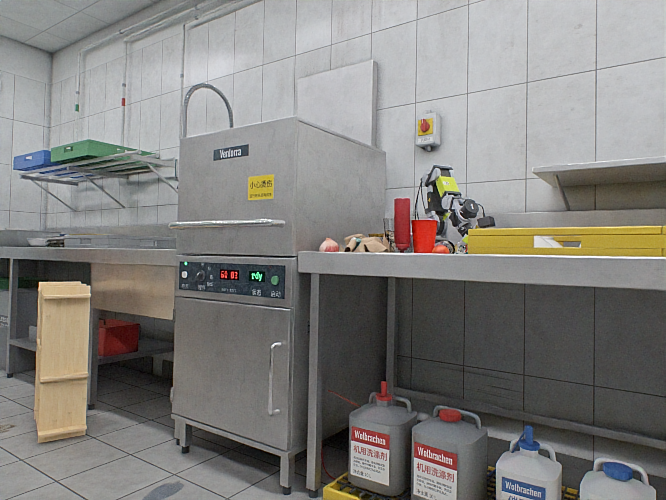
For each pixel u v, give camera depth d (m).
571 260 1.184
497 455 1.949
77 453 2.010
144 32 3.459
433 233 1.581
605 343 1.750
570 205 1.832
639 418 1.682
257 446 1.739
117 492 1.693
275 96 2.746
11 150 4.109
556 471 1.374
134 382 3.115
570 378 1.813
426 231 1.571
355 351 2.021
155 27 3.372
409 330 2.208
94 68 3.934
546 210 1.882
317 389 1.684
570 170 1.517
